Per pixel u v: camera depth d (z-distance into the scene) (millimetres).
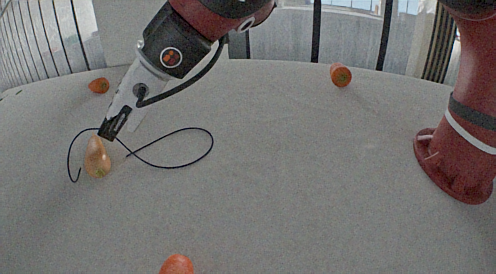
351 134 350
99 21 829
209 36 210
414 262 149
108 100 544
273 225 220
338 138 343
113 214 228
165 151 337
